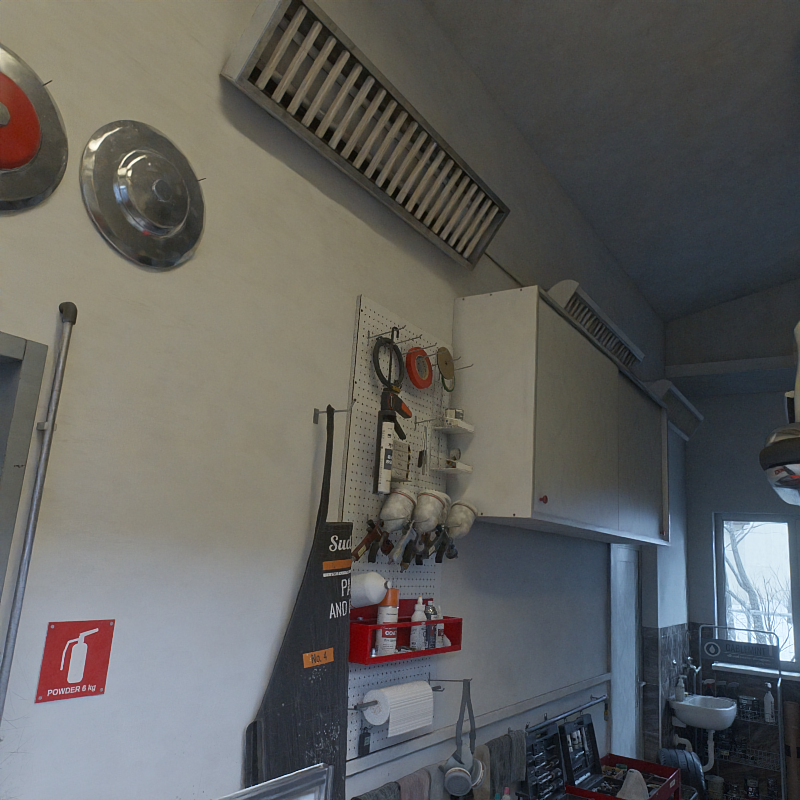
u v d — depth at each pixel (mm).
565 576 3745
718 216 4632
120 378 1531
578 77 3297
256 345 1892
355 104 2072
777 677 5723
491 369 2699
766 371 5723
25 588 1328
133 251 1559
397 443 2267
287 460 1966
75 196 1468
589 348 3186
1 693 1248
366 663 1971
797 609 5957
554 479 2709
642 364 5458
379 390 2335
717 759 5938
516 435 2578
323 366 2128
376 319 2347
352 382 2223
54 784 1351
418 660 2430
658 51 3206
